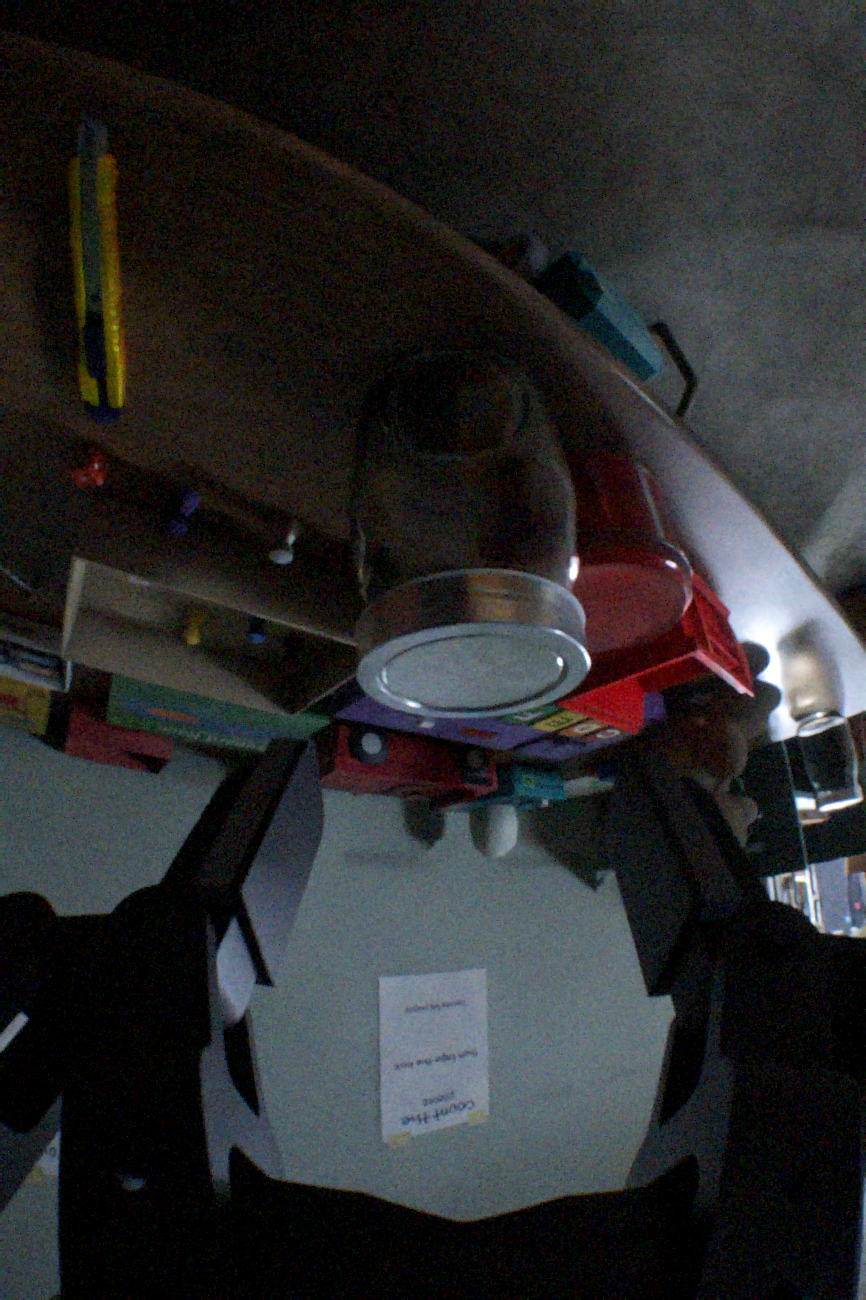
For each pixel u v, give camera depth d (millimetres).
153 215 133
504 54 453
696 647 295
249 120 113
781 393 997
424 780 616
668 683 440
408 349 199
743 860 66
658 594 248
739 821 484
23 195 111
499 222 713
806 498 1310
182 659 404
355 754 577
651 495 248
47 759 565
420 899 826
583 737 526
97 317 159
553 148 589
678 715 544
